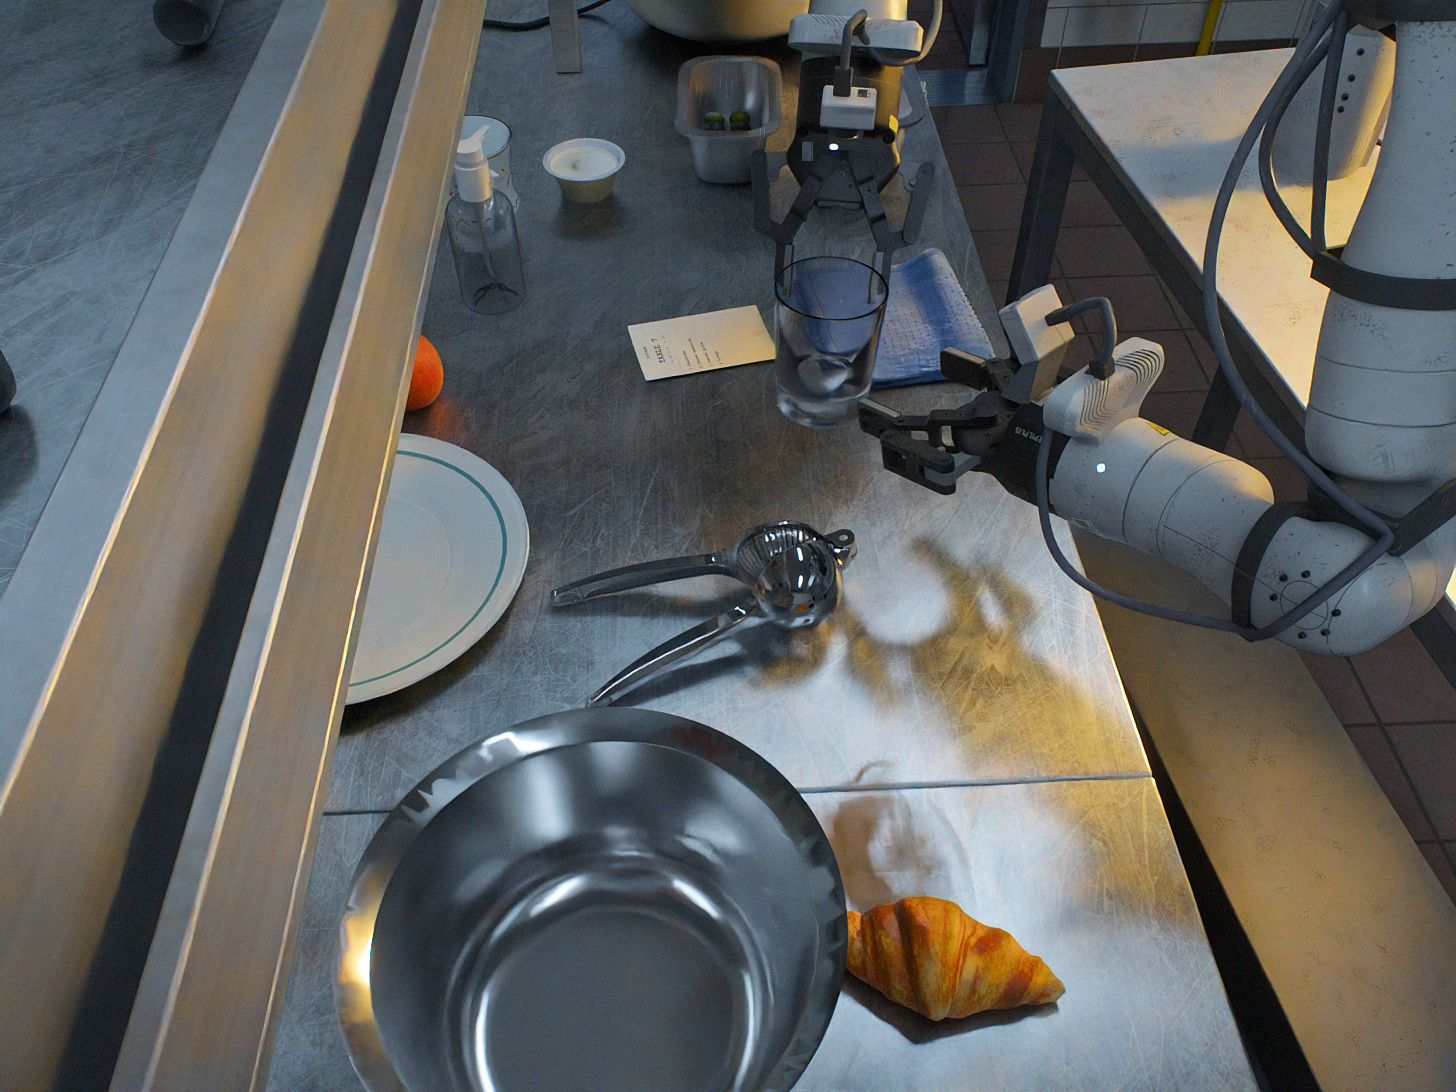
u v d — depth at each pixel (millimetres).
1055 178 1413
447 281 1140
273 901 175
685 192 1243
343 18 273
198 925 149
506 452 977
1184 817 1407
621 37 1488
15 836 130
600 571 888
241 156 219
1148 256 1182
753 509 930
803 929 612
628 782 674
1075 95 1309
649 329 1084
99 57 312
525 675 824
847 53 788
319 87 252
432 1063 624
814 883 591
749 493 942
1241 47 3135
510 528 895
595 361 1056
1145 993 670
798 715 799
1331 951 1287
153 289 191
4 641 143
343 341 227
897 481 950
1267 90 1311
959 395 1020
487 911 686
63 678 141
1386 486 630
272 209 220
